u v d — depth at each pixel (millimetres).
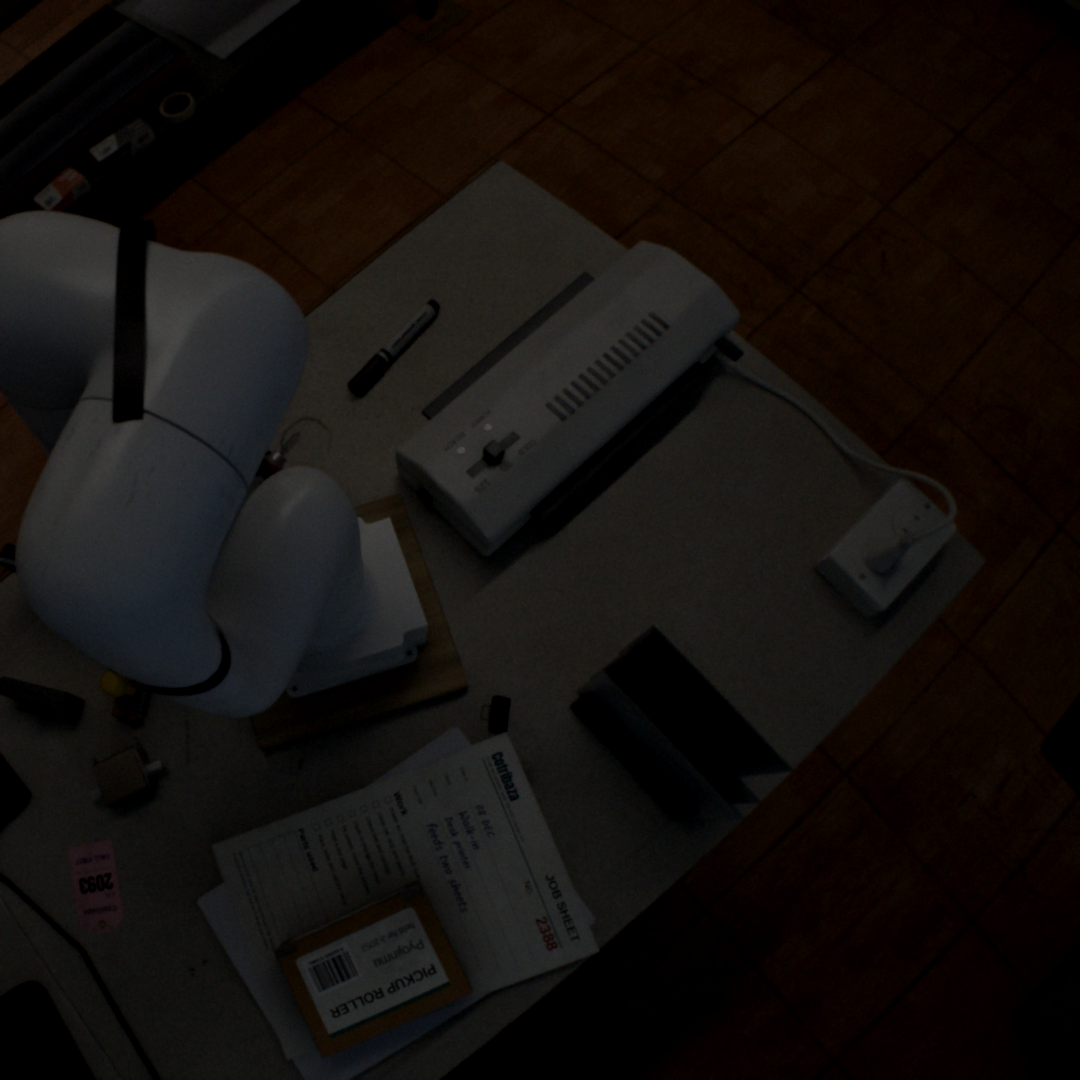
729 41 1747
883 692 1366
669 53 1781
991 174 1497
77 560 278
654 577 690
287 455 806
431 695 703
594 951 625
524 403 682
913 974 1242
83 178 1795
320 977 635
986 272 1461
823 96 1650
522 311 777
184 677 348
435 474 688
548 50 1869
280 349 297
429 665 709
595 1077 1356
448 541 745
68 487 281
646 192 1713
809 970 1298
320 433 802
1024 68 1519
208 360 283
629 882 640
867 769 1346
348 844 698
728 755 602
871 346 1505
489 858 665
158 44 1784
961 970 1217
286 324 297
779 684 642
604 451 693
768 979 1315
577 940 631
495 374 706
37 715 811
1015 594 1326
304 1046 667
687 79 1752
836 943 1295
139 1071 706
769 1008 1303
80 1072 707
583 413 670
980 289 1459
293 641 475
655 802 649
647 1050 1344
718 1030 1319
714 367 715
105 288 289
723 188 1667
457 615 728
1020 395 1393
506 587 722
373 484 776
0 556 768
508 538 719
